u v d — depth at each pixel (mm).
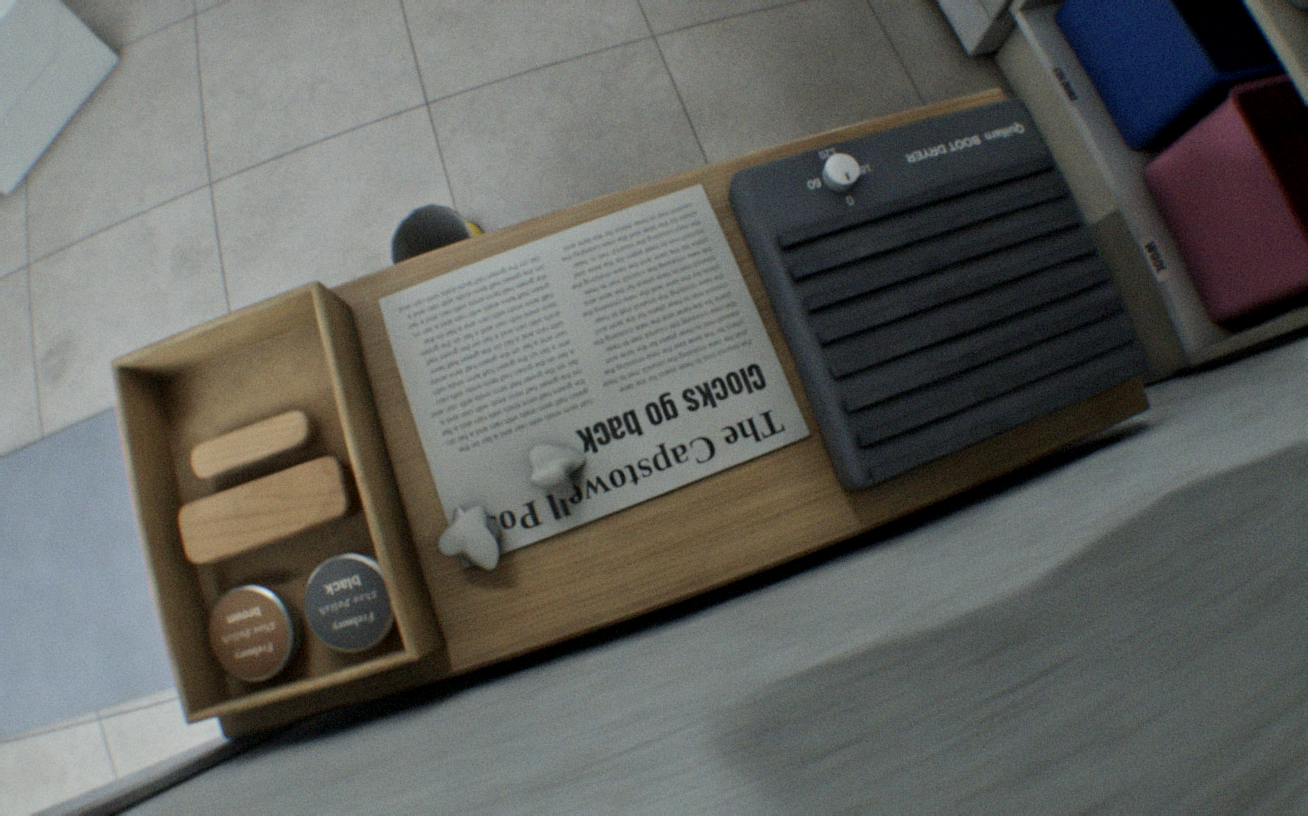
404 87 1156
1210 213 868
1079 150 1082
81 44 1068
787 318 573
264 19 1185
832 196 587
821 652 302
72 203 1101
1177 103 858
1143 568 227
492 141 1137
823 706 227
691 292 615
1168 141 977
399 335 600
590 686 409
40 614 945
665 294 614
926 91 1182
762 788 177
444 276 612
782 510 583
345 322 578
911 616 304
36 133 1086
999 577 308
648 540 575
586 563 570
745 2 1209
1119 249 1070
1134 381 614
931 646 248
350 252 1092
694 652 409
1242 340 826
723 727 244
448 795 260
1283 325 752
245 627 518
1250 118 895
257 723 532
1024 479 630
